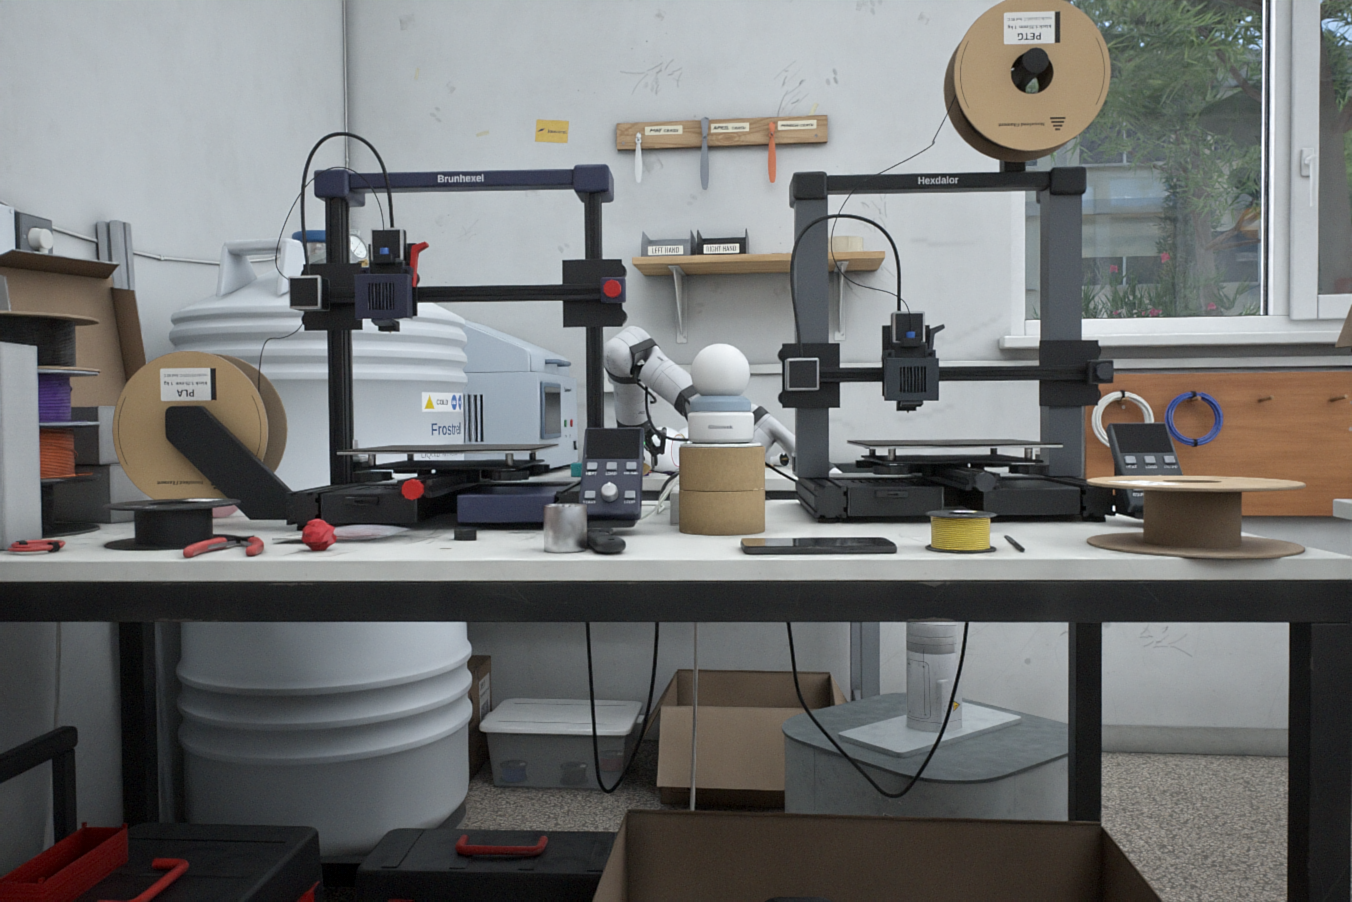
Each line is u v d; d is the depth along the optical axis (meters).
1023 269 2.898
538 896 1.527
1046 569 1.031
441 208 3.002
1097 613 1.030
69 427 1.300
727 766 2.396
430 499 1.378
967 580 1.036
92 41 1.921
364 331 1.881
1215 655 2.799
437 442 2.011
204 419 1.347
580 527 1.103
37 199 1.778
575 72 2.947
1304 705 1.033
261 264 2.532
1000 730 2.014
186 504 1.191
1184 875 2.078
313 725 1.867
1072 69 1.406
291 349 1.844
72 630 1.859
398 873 1.543
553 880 1.527
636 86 2.929
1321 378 2.714
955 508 1.563
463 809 2.184
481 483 1.466
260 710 1.873
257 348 1.844
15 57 1.729
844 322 2.880
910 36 2.841
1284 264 2.821
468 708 2.148
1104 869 1.383
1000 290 2.834
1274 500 2.736
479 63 2.977
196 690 1.928
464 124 2.987
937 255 2.850
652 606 1.050
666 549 1.120
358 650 1.897
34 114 1.772
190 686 1.935
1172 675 2.813
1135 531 1.247
